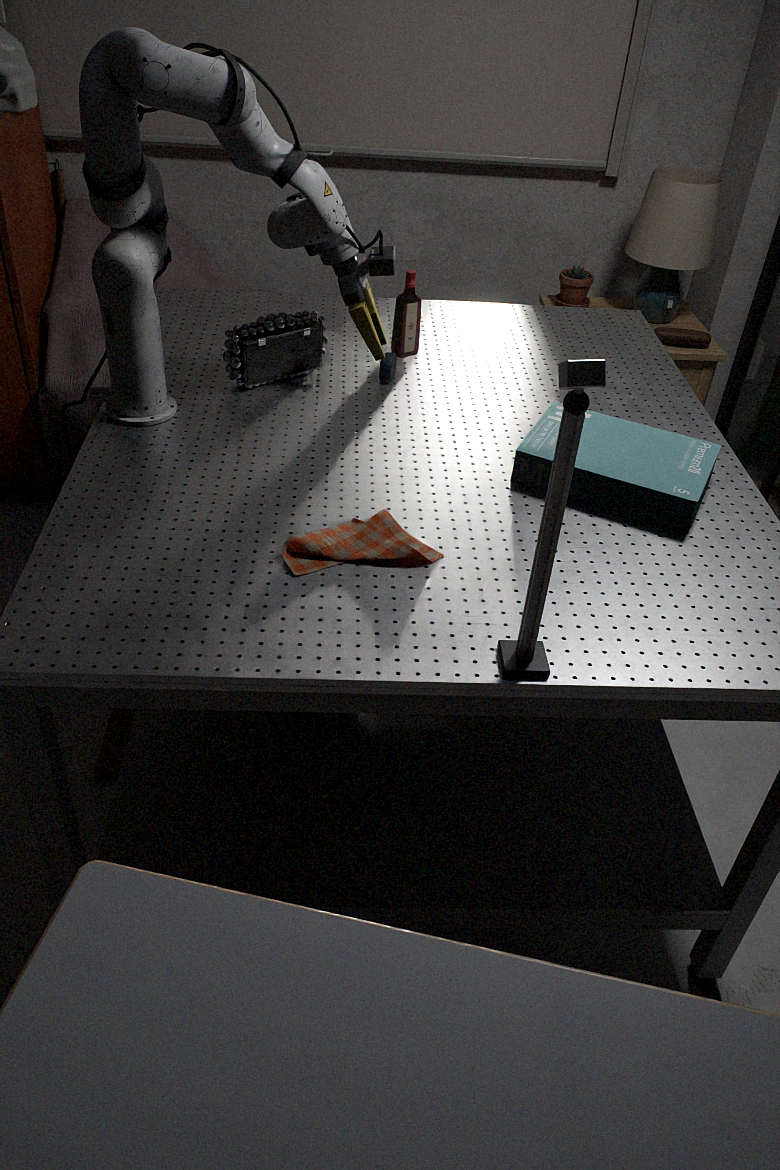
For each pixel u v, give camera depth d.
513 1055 0.680
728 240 2.594
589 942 1.699
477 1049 0.681
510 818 1.624
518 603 1.282
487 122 2.529
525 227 2.738
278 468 1.530
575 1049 0.686
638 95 2.487
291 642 1.187
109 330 1.529
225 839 1.552
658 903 1.505
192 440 1.586
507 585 1.313
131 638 1.174
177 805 1.601
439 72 2.449
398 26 2.380
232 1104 0.641
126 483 1.464
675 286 2.564
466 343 1.996
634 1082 0.670
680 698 1.179
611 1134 0.640
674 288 2.564
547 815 1.634
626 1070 0.676
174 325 1.975
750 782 2.034
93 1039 0.670
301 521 1.410
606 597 1.305
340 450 1.591
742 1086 0.672
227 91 1.314
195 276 2.697
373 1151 0.623
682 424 1.752
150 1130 0.624
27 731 1.192
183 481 1.480
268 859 1.526
